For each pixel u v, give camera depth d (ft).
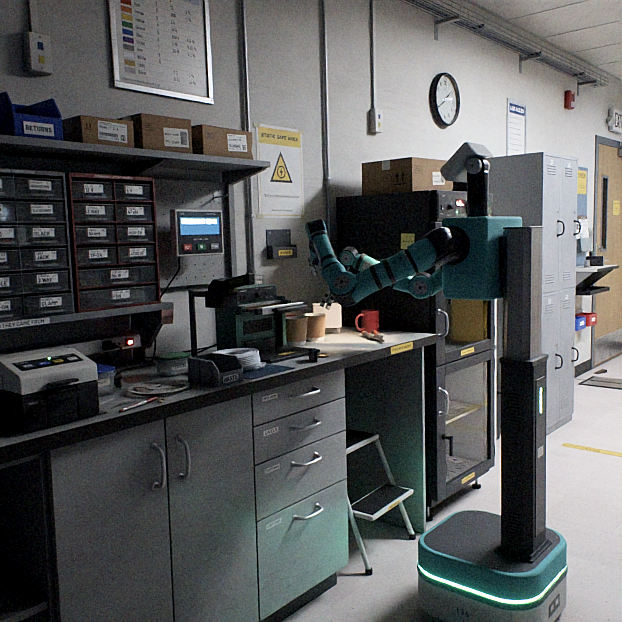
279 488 7.265
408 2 12.187
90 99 7.469
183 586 6.310
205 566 6.507
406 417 9.831
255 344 8.265
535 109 16.748
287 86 9.869
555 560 7.368
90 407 5.520
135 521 5.858
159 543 6.069
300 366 7.439
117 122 6.945
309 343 9.006
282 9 9.713
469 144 7.247
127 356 7.990
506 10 14.490
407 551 9.346
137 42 7.878
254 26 9.308
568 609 7.848
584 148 19.556
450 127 13.581
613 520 10.176
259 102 9.449
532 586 6.984
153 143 7.268
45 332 7.197
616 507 10.641
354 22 11.010
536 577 7.001
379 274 6.993
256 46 9.354
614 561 8.938
